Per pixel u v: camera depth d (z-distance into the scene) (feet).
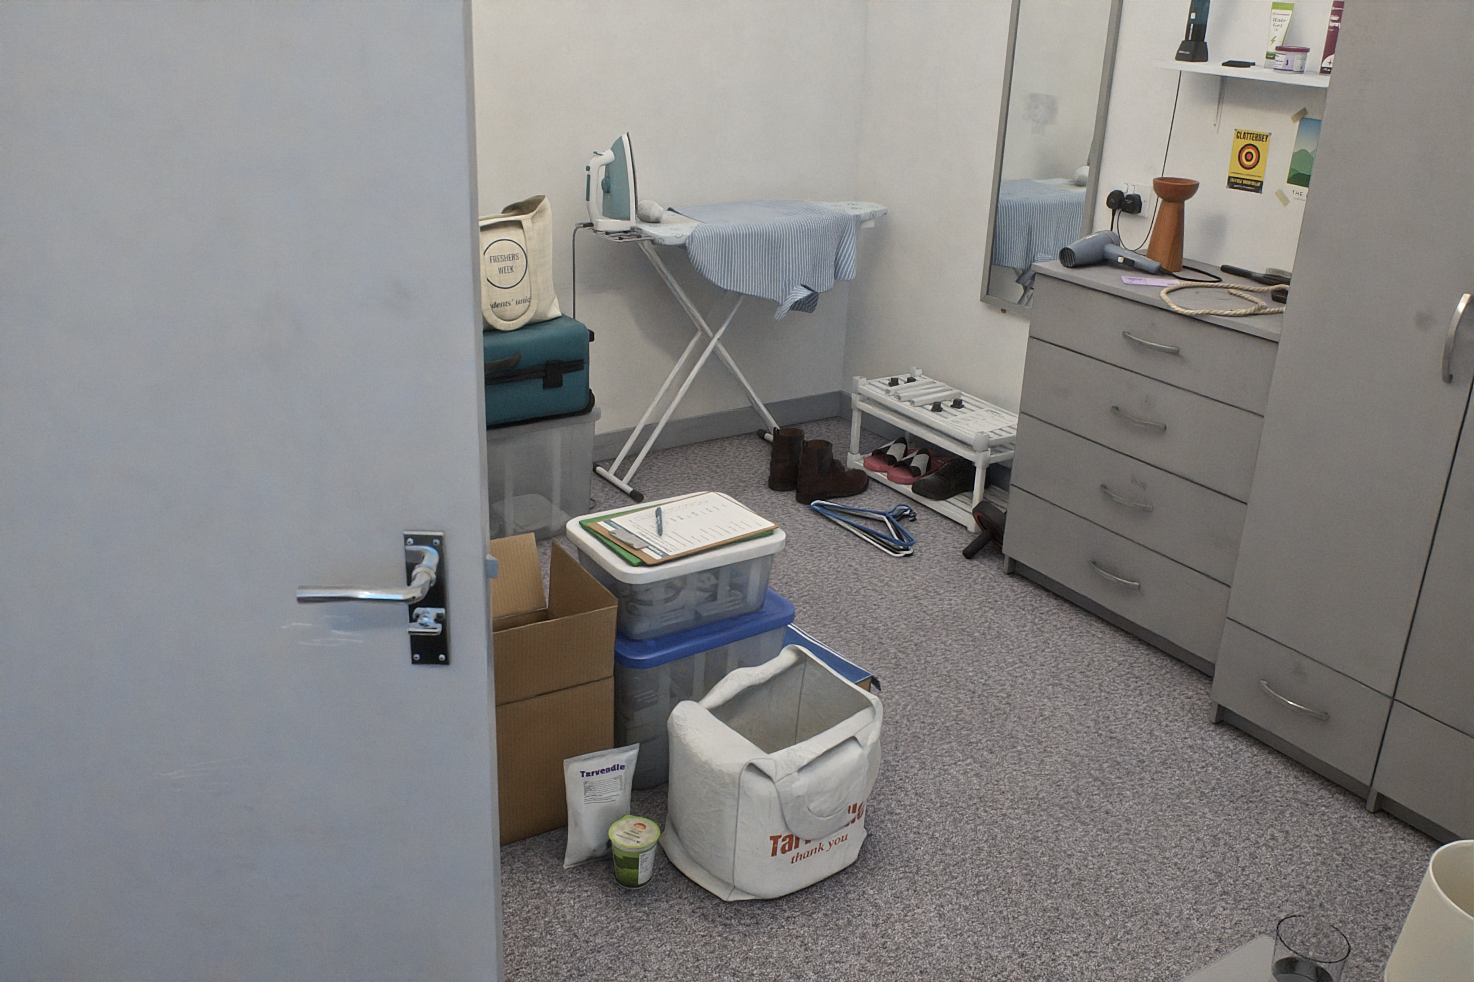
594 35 12.984
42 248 4.056
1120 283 10.669
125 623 4.530
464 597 4.518
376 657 4.596
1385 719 8.767
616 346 14.288
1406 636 8.541
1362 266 8.349
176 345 4.175
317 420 4.275
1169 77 11.567
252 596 4.502
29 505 4.365
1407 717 8.635
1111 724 9.988
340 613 4.531
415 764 4.759
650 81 13.479
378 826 4.853
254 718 4.677
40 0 3.795
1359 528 8.683
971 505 13.616
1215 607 10.327
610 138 13.442
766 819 7.744
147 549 4.431
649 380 14.666
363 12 3.823
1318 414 8.784
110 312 4.133
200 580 4.476
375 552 4.450
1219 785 9.303
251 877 4.926
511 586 9.073
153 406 4.248
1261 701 9.564
